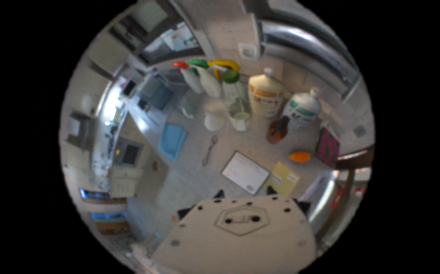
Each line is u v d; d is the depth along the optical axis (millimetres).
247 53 291
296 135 330
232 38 244
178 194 1380
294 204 50
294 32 66
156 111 663
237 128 371
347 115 116
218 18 155
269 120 387
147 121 667
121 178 1220
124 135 1128
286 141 342
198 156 448
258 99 302
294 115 251
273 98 262
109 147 1140
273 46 162
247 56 295
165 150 492
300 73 218
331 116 224
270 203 65
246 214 59
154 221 1375
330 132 246
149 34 262
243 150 393
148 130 635
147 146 1652
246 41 232
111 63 377
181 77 673
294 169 301
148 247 655
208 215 63
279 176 316
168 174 1535
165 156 513
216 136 440
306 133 313
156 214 1407
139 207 1617
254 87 266
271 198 74
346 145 189
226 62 241
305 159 264
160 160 1671
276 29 91
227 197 360
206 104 511
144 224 1438
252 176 317
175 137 509
